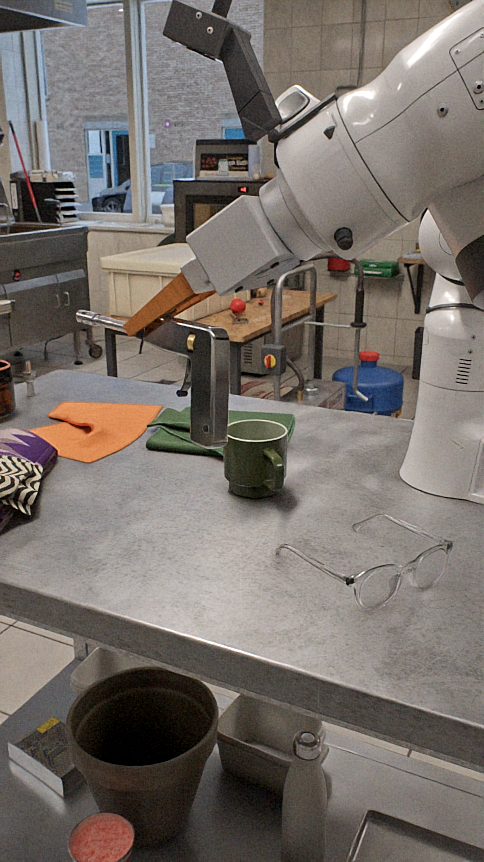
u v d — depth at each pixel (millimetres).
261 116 483
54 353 5392
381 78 441
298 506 960
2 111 5920
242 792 1364
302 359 5249
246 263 476
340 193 447
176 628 710
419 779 1393
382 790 1369
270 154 5077
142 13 5575
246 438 1028
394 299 5008
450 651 678
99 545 862
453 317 941
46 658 2113
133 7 5505
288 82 4879
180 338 528
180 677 1348
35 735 1465
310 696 655
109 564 822
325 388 2986
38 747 1448
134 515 934
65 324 4891
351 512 944
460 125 417
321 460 1106
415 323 4995
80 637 829
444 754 614
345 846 1257
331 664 661
